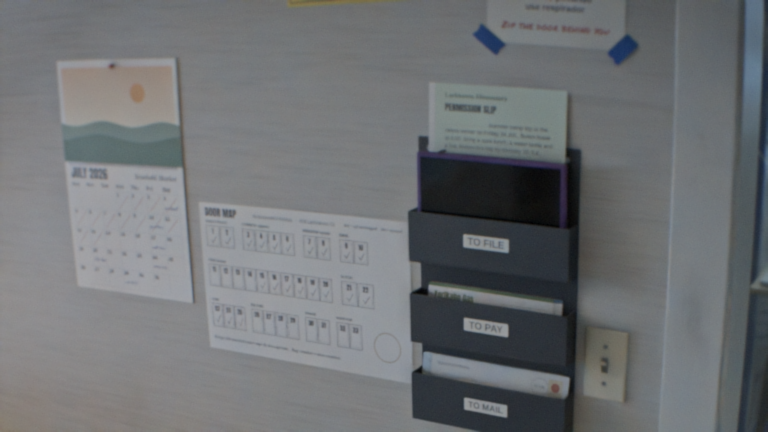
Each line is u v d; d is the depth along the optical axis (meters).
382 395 1.976
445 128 1.719
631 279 1.672
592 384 1.764
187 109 1.948
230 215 1.987
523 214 1.683
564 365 1.735
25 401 2.465
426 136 1.743
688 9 1.454
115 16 1.947
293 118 1.850
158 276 2.123
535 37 1.596
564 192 1.638
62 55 2.042
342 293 1.934
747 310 1.720
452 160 1.705
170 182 2.024
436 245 1.764
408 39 1.695
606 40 1.546
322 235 1.909
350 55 1.754
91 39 1.993
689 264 1.600
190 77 1.918
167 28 1.902
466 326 1.793
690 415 1.688
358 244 1.881
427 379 1.867
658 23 1.500
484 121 1.684
